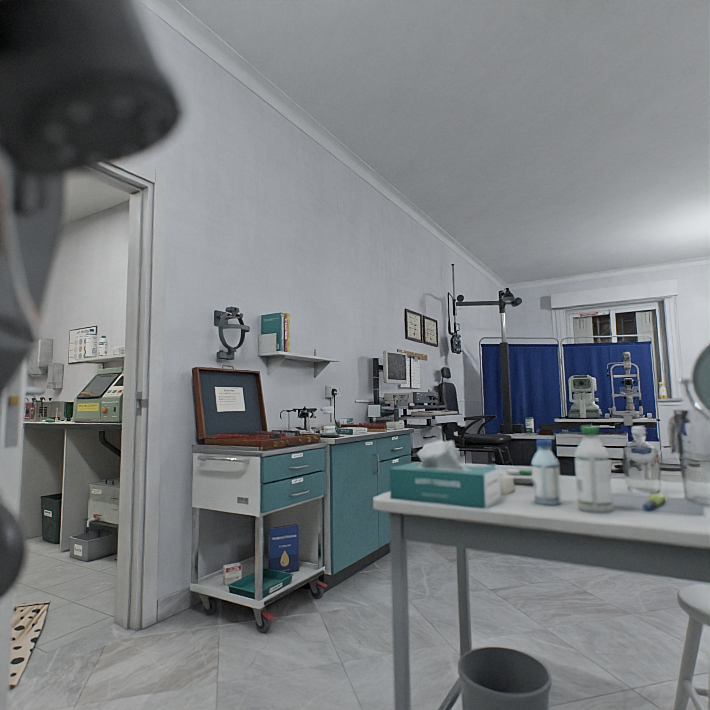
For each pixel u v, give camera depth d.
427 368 5.190
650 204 5.056
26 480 3.632
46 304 4.751
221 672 1.751
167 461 2.284
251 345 2.838
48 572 2.853
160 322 2.285
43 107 0.241
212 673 1.746
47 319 4.717
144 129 0.286
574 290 7.934
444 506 1.016
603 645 1.897
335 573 2.571
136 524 2.141
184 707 1.551
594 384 5.061
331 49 2.768
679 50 2.823
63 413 3.930
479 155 3.989
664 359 7.340
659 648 1.867
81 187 3.907
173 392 2.340
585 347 6.350
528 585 2.527
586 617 2.144
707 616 1.169
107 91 0.245
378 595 2.429
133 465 2.179
